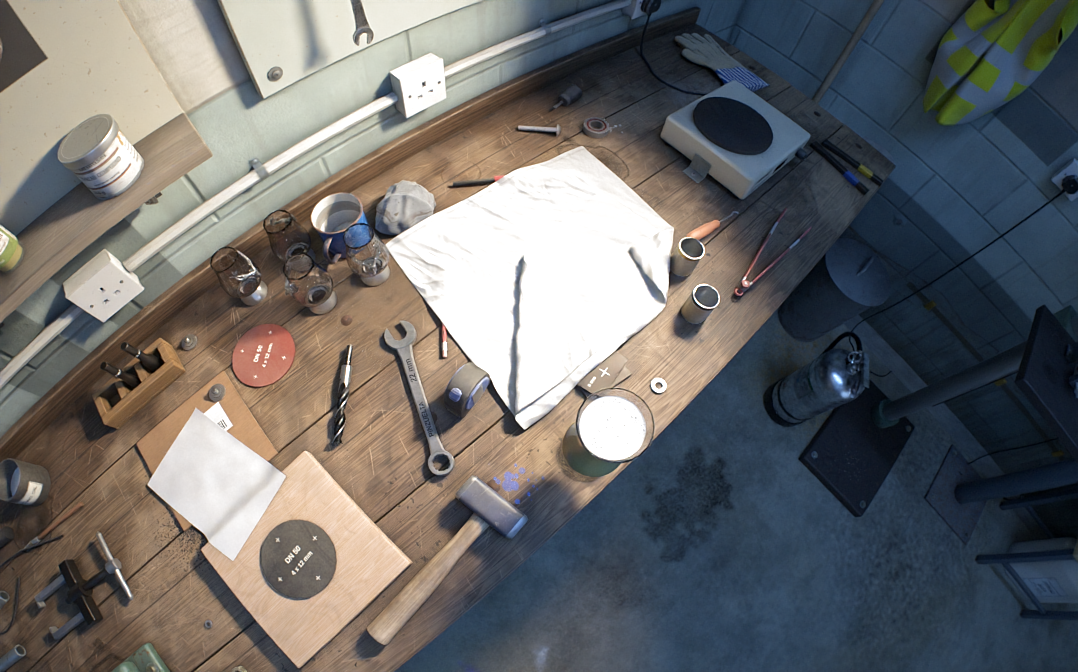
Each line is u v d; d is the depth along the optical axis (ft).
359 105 2.312
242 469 2.030
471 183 2.757
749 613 4.625
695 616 4.589
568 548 4.786
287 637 1.726
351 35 1.872
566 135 3.021
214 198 2.014
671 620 4.560
